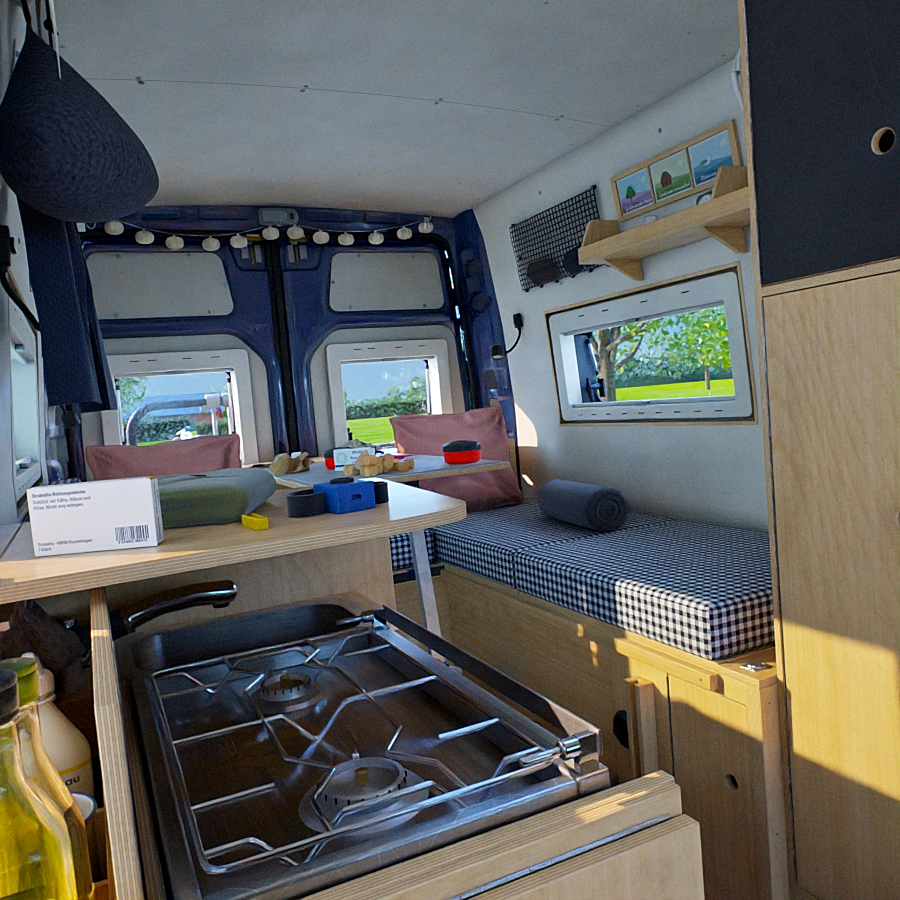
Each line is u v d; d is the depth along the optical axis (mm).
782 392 1269
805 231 1198
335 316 3052
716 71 1881
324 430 3071
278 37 1584
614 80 1930
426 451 2768
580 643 1823
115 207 1087
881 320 1101
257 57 1664
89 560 647
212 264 2862
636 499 2520
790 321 1241
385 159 2440
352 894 427
